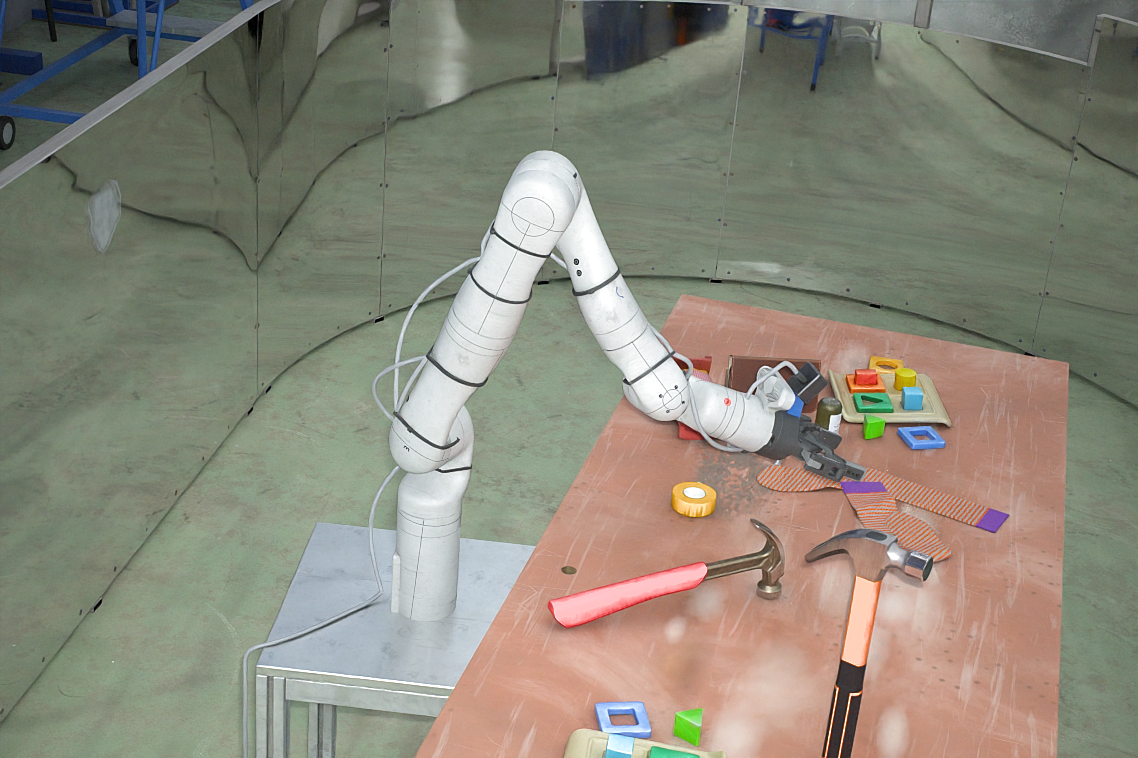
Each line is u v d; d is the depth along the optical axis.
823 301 5.549
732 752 2.061
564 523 2.509
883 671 2.236
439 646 2.453
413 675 2.386
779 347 3.126
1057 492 2.712
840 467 2.358
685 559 2.446
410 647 2.445
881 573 1.893
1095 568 4.177
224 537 3.997
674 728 2.078
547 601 2.322
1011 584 2.454
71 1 7.929
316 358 4.884
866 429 2.816
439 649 2.447
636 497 2.594
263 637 3.654
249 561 3.914
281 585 3.836
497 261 2.183
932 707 2.174
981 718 2.161
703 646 2.255
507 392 4.785
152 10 7.949
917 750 2.092
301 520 4.091
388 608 2.529
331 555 2.646
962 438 2.855
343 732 3.389
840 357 3.107
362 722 3.422
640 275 5.583
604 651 2.228
